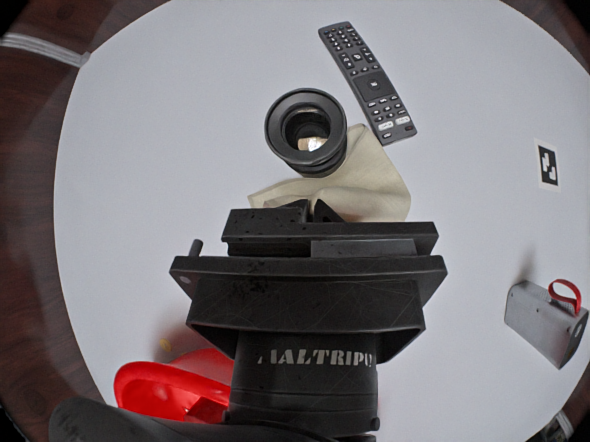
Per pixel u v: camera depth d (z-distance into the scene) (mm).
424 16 225
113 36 342
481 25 201
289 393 58
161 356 337
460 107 233
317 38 260
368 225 92
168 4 305
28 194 299
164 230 315
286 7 264
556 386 171
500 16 181
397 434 267
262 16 271
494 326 235
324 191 154
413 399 261
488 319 238
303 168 206
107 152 337
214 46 288
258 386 62
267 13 270
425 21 227
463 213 242
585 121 145
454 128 237
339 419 52
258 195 270
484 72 217
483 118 226
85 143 355
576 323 76
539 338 136
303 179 245
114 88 333
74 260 380
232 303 77
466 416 241
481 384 238
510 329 228
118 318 354
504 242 230
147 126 315
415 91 243
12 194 236
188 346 321
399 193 224
